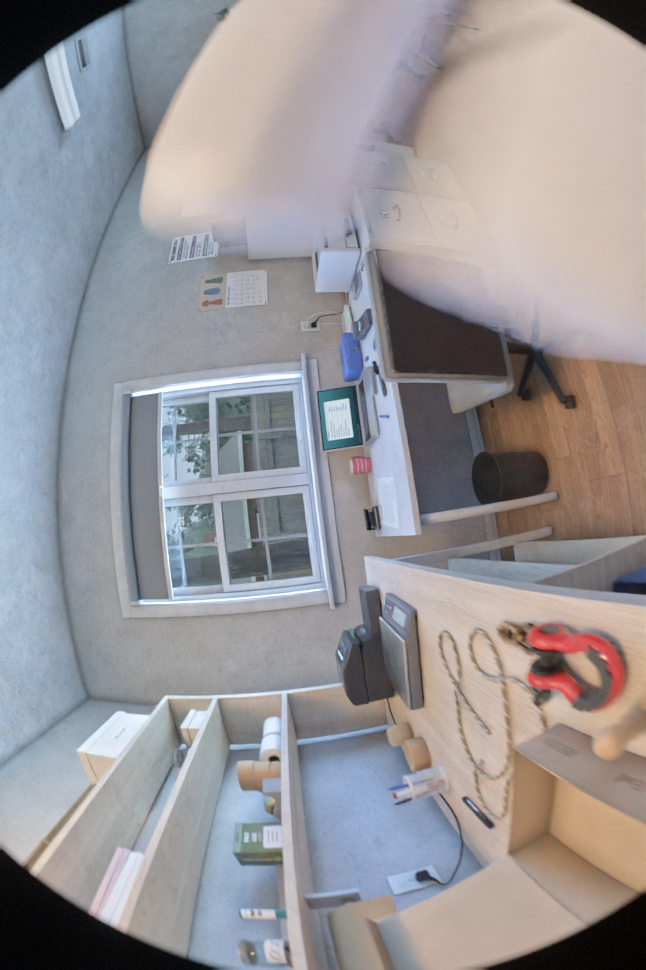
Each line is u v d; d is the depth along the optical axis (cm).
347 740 116.7
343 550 181.2
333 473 187.8
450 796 59.6
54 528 149.8
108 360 176.6
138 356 180.5
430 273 95.5
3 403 108.7
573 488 132.5
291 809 52.6
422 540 189.2
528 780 27.4
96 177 151.4
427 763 73.0
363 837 59.2
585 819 19.9
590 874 12.6
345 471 189.1
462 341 96.6
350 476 189.0
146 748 77.7
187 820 49.1
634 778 14.5
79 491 160.7
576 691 26.2
